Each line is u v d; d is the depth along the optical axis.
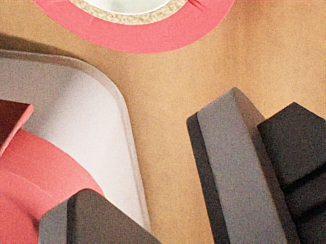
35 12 0.204
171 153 0.230
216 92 0.196
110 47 0.175
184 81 0.199
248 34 0.173
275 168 0.057
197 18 0.154
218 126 0.061
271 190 0.051
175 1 0.153
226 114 0.061
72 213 0.071
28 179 0.159
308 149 0.055
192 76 0.195
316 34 0.162
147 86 0.208
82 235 0.069
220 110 0.063
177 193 0.247
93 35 0.174
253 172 0.053
